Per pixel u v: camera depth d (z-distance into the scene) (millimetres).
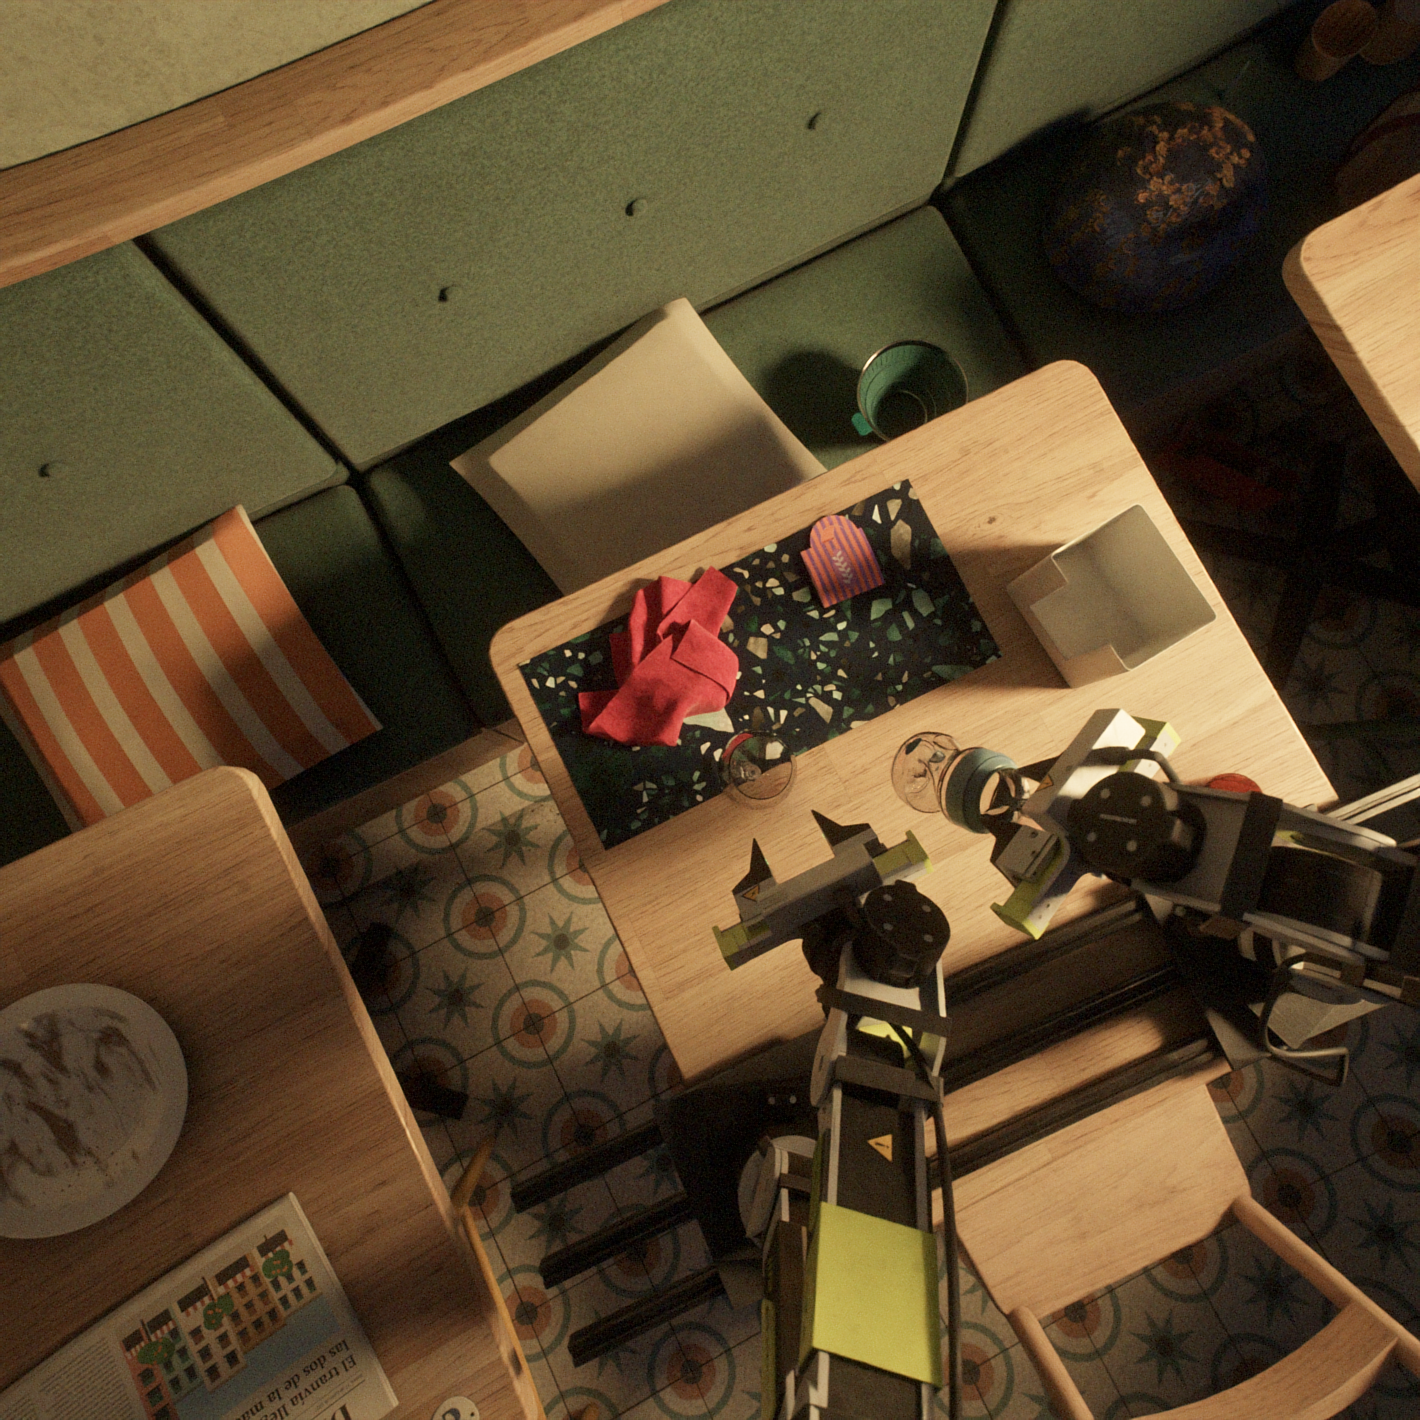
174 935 930
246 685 1139
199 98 802
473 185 926
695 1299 875
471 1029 1644
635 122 951
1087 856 593
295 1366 874
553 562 1199
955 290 1320
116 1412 870
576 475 1179
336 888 1671
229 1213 899
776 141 1071
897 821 953
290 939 931
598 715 959
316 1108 912
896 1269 545
